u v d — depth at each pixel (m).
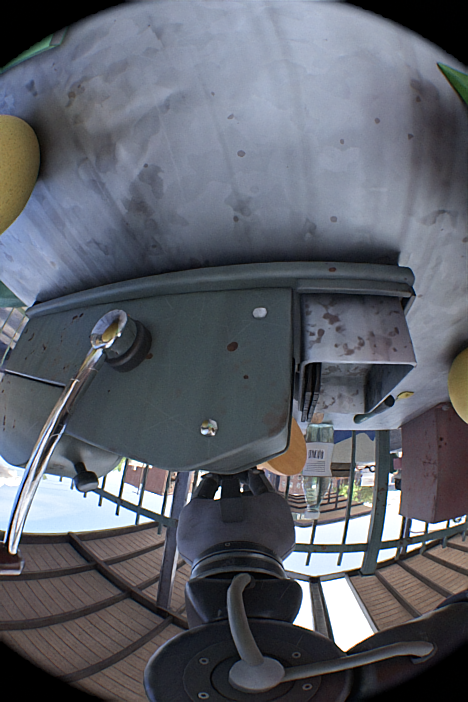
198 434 0.092
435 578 2.438
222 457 0.086
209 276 0.127
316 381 0.105
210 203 0.102
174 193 0.097
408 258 0.103
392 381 0.114
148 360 0.119
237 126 0.063
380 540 0.533
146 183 0.092
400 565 4.375
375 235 0.098
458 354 0.162
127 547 4.839
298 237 0.113
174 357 0.115
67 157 0.069
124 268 0.151
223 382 0.102
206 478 0.210
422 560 3.930
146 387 0.110
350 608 3.037
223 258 0.135
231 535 0.114
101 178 0.086
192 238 0.124
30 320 0.198
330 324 0.105
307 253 0.121
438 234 0.081
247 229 0.114
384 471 0.667
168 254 0.137
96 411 0.110
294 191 0.089
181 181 0.091
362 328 0.099
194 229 0.118
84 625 1.123
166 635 1.768
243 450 0.087
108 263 0.147
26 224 0.107
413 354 0.087
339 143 0.061
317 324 0.106
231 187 0.092
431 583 2.252
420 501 0.272
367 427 0.475
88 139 0.062
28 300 0.203
